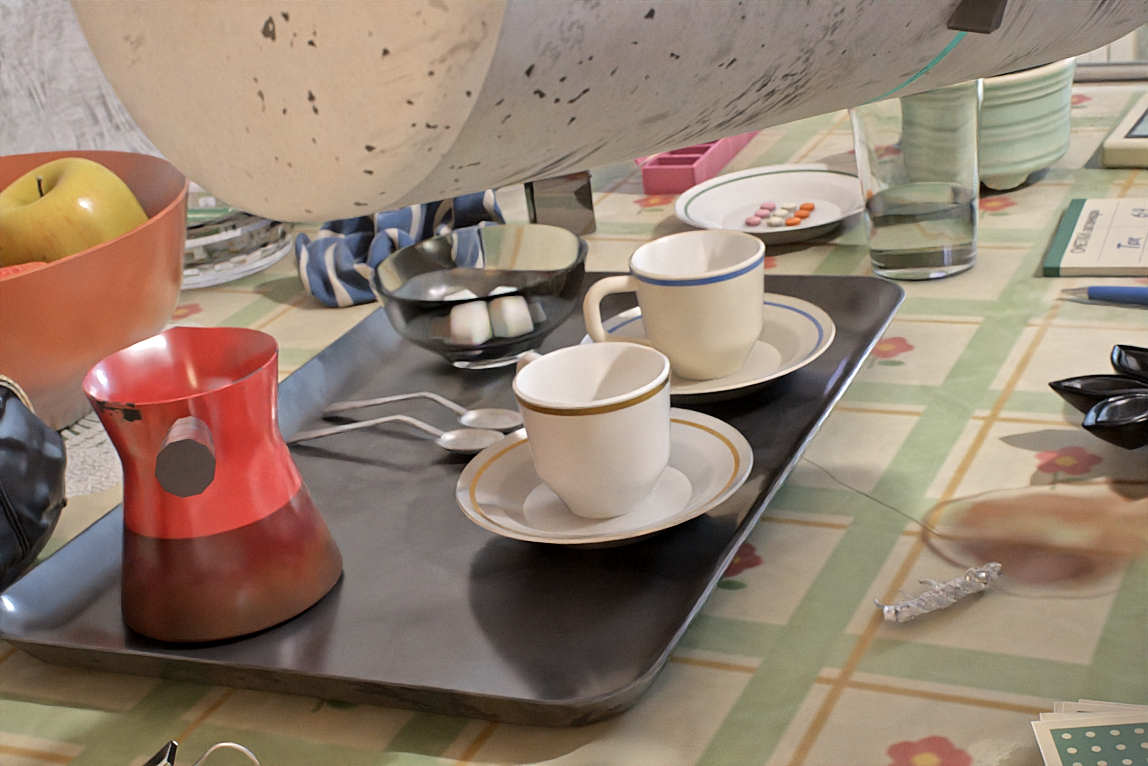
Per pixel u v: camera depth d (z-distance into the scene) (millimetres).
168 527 661
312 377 869
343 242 1031
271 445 673
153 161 944
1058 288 889
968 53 303
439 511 748
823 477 734
